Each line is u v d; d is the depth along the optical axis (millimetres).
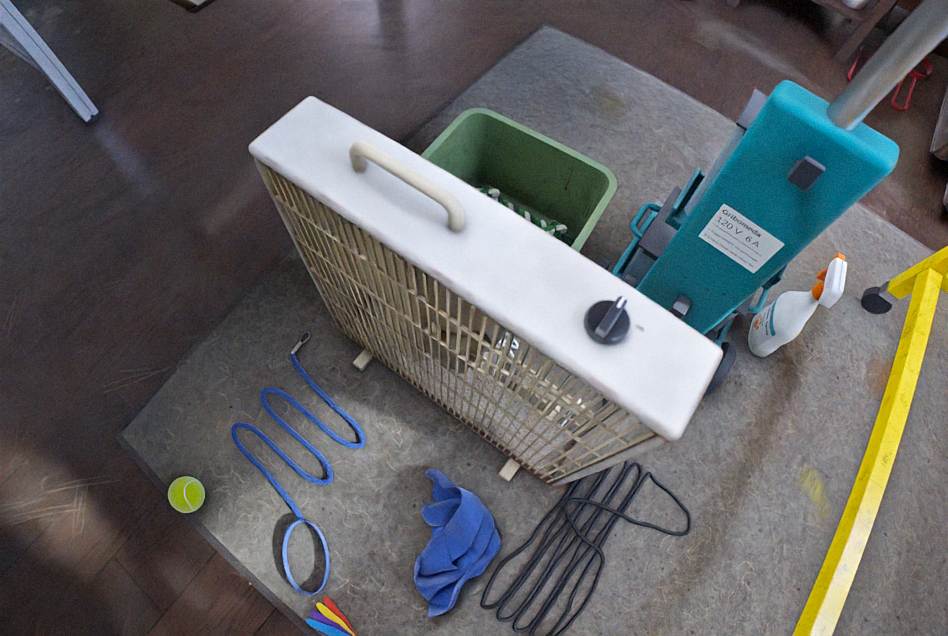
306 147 487
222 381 918
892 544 798
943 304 1023
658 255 802
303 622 749
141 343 951
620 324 400
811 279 1040
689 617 756
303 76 1276
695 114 1244
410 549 806
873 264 1065
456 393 735
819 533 810
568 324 412
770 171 475
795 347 969
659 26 1421
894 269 1061
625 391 390
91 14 1443
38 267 1022
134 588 758
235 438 865
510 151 987
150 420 880
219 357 938
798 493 842
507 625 756
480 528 763
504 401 885
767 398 922
